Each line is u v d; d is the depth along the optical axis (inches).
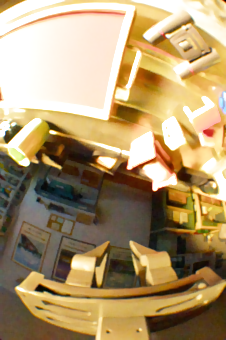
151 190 93.08
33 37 3.76
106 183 90.28
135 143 11.81
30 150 9.91
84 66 6.63
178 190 80.98
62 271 49.90
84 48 5.37
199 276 1.99
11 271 37.52
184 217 72.72
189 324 20.31
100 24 3.70
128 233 73.50
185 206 82.02
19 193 63.42
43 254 52.27
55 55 5.67
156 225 71.36
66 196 70.43
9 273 36.00
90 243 64.53
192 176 13.50
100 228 71.39
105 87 8.01
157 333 19.97
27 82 7.48
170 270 2.61
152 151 9.16
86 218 59.13
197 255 67.30
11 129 11.44
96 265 3.17
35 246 53.26
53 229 62.59
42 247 54.48
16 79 6.97
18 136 9.19
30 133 9.93
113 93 7.64
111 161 13.76
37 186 60.84
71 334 16.18
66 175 85.91
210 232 74.73
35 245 53.61
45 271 46.69
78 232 66.50
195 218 91.41
